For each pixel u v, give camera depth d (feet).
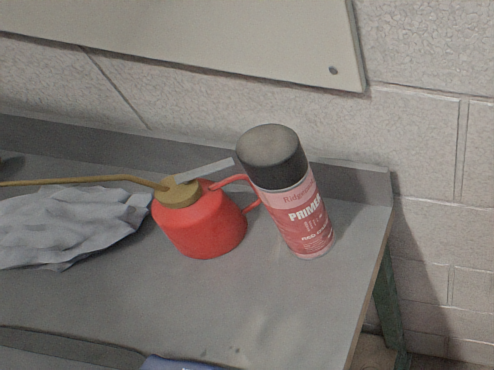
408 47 1.594
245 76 1.836
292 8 1.491
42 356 1.848
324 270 2.091
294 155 1.594
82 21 1.693
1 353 1.854
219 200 1.969
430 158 2.076
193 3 1.544
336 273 2.085
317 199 1.862
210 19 1.583
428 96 1.769
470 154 2.013
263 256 2.118
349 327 1.944
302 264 2.103
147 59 1.852
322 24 1.521
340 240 2.186
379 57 1.650
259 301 1.993
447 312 3.668
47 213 2.004
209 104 2.009
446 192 2.280
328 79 1.714
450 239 2.673
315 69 1.685
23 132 2.236
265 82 1.844
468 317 3.689
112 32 1.708
